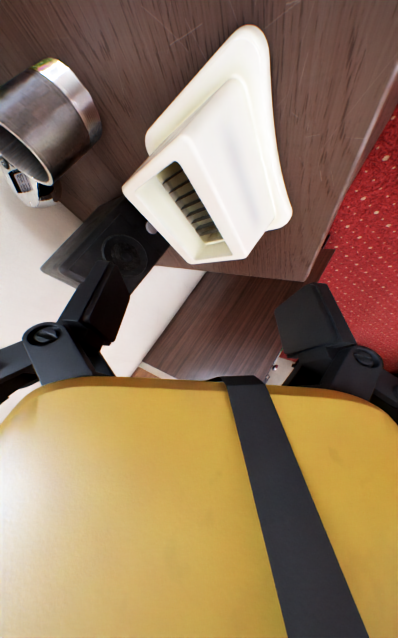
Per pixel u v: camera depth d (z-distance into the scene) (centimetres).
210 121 8.9
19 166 14.5
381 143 38.5
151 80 11.2
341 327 6.3
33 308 33.2
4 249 27.0
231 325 61.0
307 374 7.7
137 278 24.0
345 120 9.8
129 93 12.2
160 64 10.4
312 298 7.4
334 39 7.8
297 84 9.3
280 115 10.5
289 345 8.5
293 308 8.6
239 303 63.8
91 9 9.4
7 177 21.8
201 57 9.6
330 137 10.6
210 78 9.6
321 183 13.0
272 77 9.3
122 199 19.9
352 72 8.4
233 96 9.2
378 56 7.8
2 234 26.2
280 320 9.5
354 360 5.9
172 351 64.9
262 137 11.2
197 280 74.7
